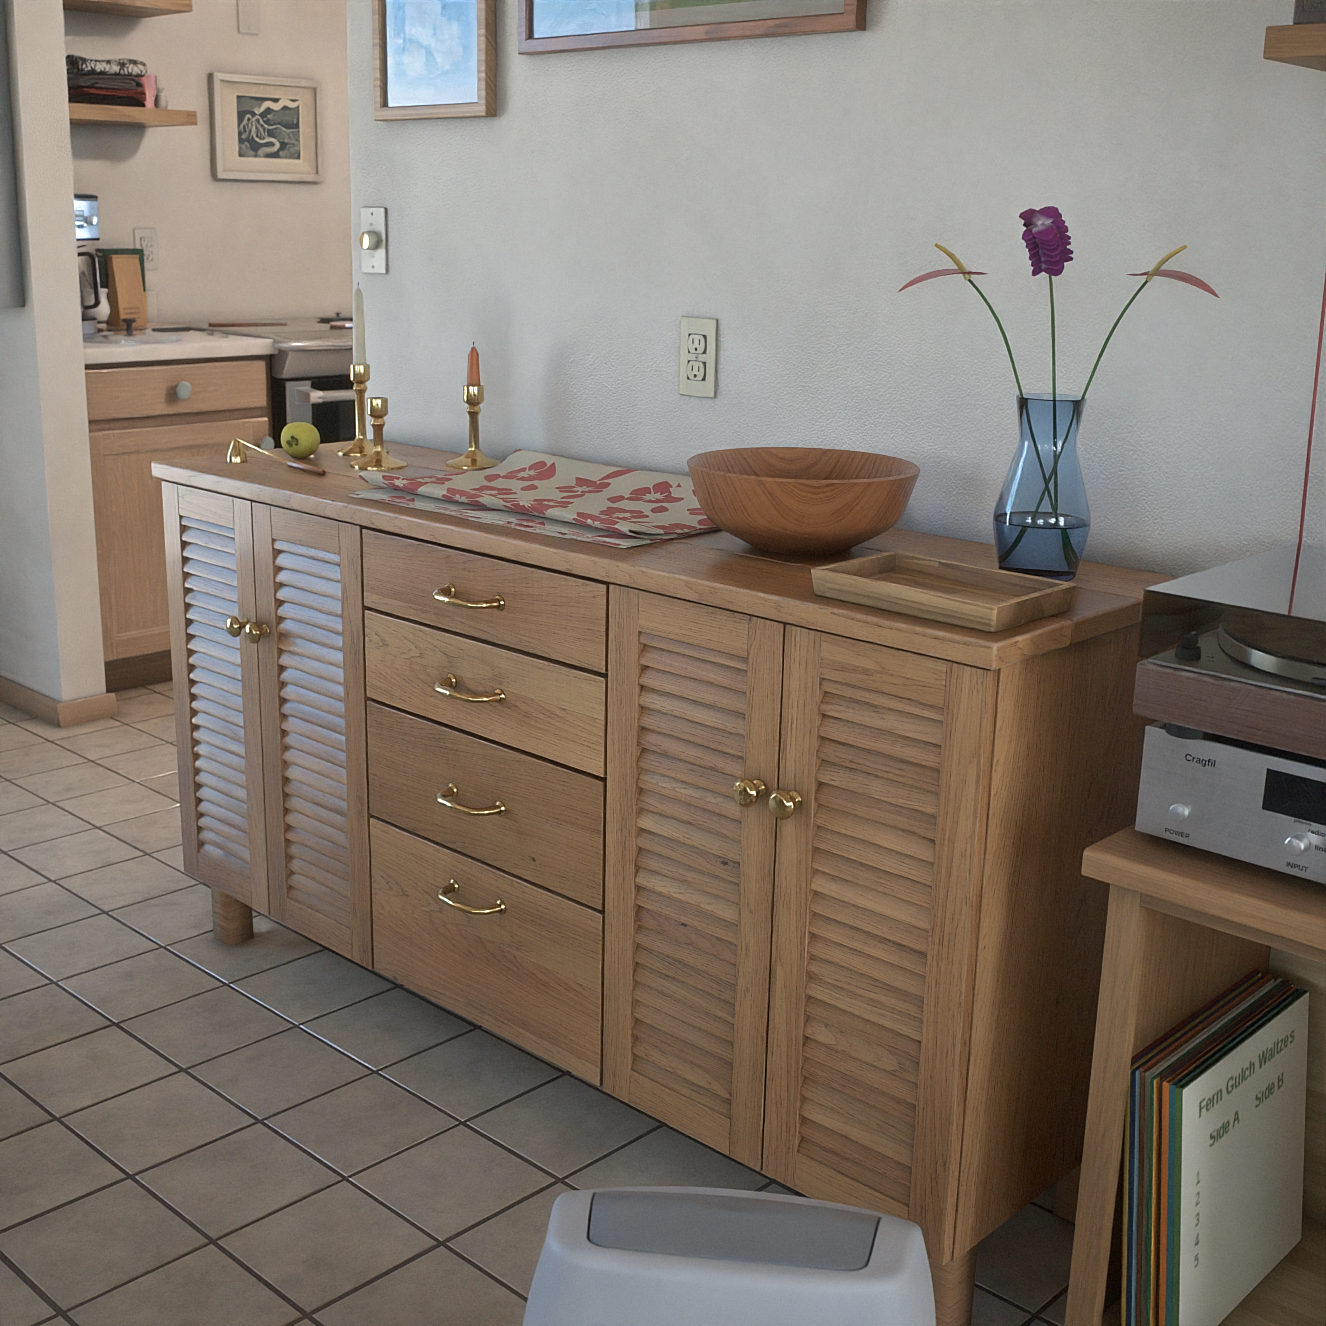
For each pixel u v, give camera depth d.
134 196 4.694
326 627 2.432
